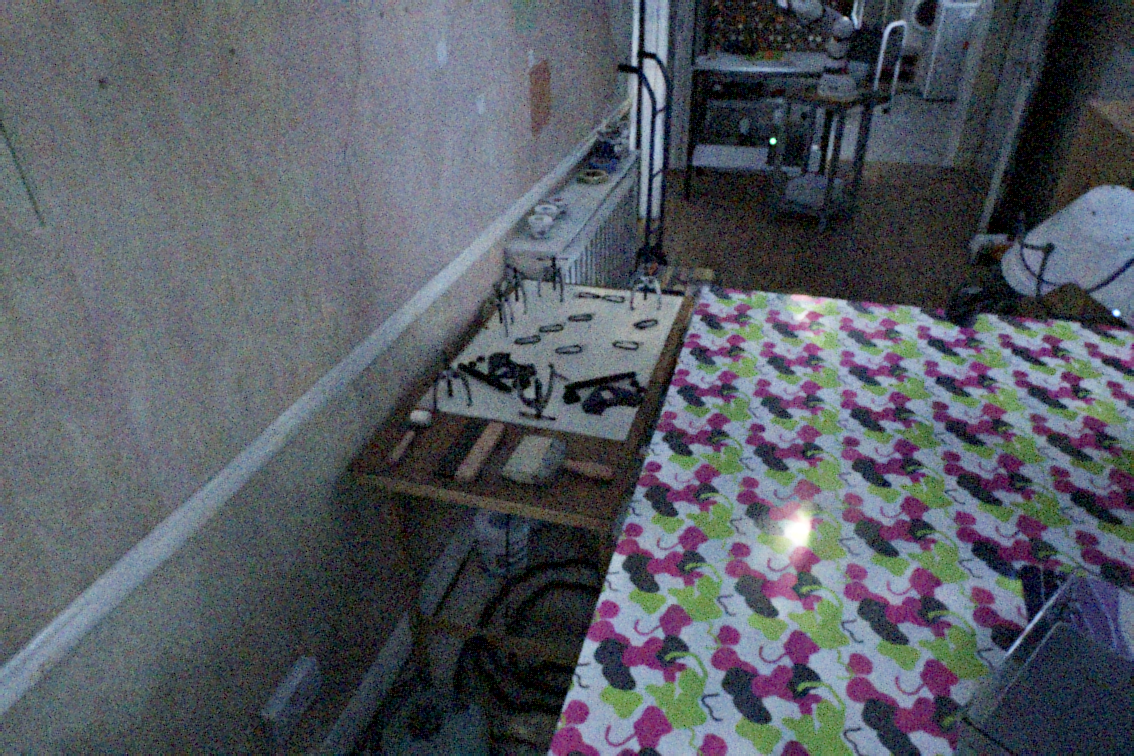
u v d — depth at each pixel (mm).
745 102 5517
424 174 1815
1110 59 3378
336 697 1763
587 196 2755
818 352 1648
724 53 5172
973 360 1607
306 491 1527
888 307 1824
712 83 5731
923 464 1314
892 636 1009
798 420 1432
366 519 1778
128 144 1023
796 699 932
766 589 1081
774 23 5095
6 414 915
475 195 2114
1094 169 1988
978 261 4247
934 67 7434
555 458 1542
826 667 970
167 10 1055
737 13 5127
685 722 908
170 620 1219
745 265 4272
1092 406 1455
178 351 1154
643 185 4851
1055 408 1451
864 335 1708
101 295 1014
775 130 5085
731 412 1459
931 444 1362
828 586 1084
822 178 4767
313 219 1426
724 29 5197
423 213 1837
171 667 1237
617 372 1882
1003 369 1574
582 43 2858
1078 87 3724
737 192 5358
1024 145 4485
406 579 1839
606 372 1882
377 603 1892
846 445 1364
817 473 1298
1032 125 4388
